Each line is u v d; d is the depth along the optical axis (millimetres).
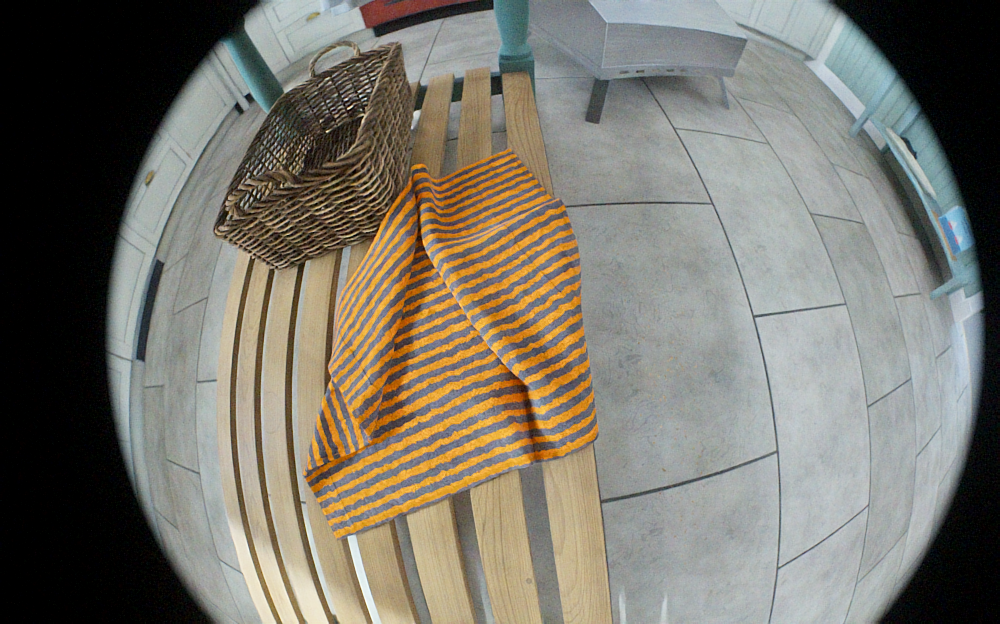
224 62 571
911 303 622
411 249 391
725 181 709
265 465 515
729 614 423
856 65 708
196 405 542
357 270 398
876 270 652
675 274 630
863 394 546
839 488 485
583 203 678
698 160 727
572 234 430
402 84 416
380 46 361
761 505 495
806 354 580
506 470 335
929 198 550
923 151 534
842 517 461
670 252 644
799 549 453
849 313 609
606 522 503
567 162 714
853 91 893
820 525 464
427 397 351
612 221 664
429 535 316
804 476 505
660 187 695
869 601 328
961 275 389
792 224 680
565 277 395
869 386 551
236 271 421
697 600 444
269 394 358
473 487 333
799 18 761
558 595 462
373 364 346
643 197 685
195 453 500
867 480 479
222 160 884
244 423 344
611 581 469
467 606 288
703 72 665
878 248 679
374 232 412
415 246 411
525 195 432
